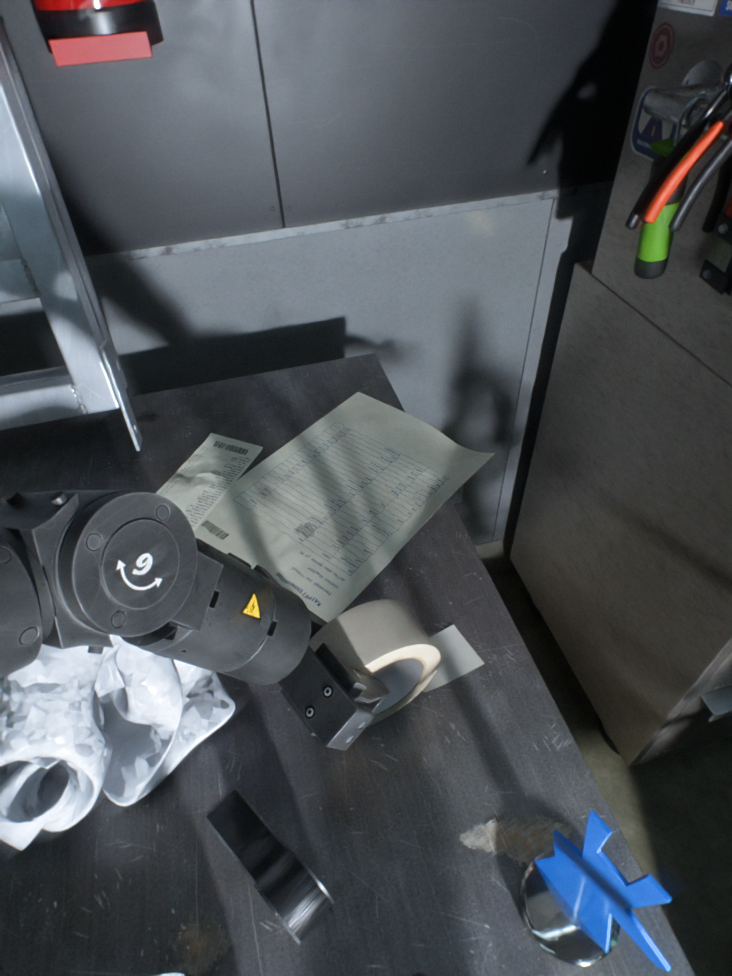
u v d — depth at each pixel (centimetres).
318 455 66.7
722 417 69.9
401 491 62.0
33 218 53.6
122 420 73.3
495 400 118.2
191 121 72.1
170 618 23.7
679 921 107.2
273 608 30.1
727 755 127.2
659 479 83.8
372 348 102.0
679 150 57.1
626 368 85.7
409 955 34.6
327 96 73.9
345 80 73.2
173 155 74.2
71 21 53.4
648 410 82.9
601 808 39.7
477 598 52.1
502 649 48.4
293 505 61.2
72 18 53.2
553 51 76.8
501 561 161.2
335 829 39.5
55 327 58.7
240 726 44.8
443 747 43.0
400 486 62.5
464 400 116.0
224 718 43.4
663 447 81.5
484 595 52.3
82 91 67.4
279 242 85.2
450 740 43.4
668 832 117.3
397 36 71.4
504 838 38.7
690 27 62.4
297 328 95.7
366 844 38.8
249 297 89.9
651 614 93.0
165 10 64.3
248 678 31.2
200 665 28.5
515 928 35.3
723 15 58.4
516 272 98.7
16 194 52.4
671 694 92.4
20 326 84.2
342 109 75.3
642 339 80.9
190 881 37.8
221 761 43.1
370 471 64.4
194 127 72.6
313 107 74.4
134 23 55.2
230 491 63.2
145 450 68.9
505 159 85.0
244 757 43.2
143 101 69.5
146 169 74.5
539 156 86.0
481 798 40.5
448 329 103.3
